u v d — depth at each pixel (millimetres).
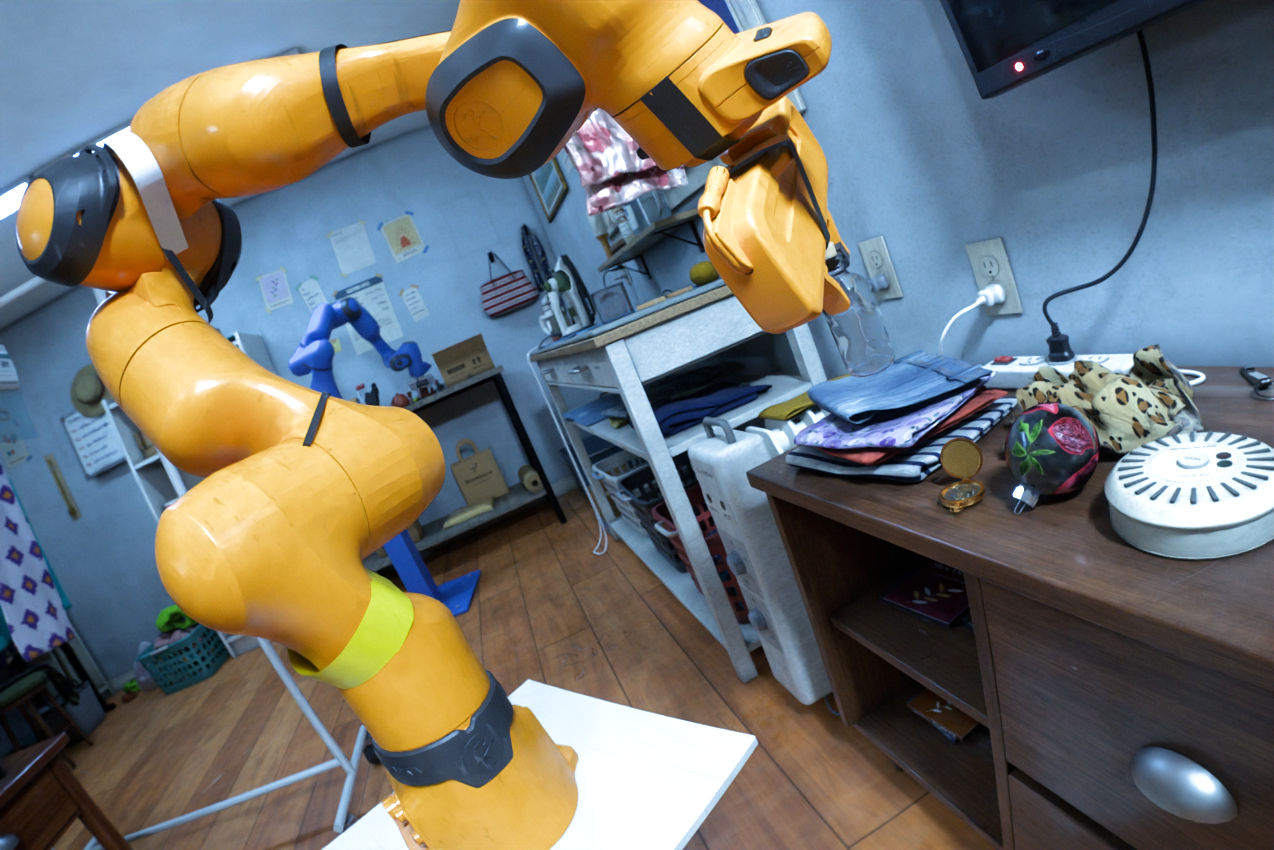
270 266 3072
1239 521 261
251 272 3044
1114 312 605
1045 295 697
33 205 327
